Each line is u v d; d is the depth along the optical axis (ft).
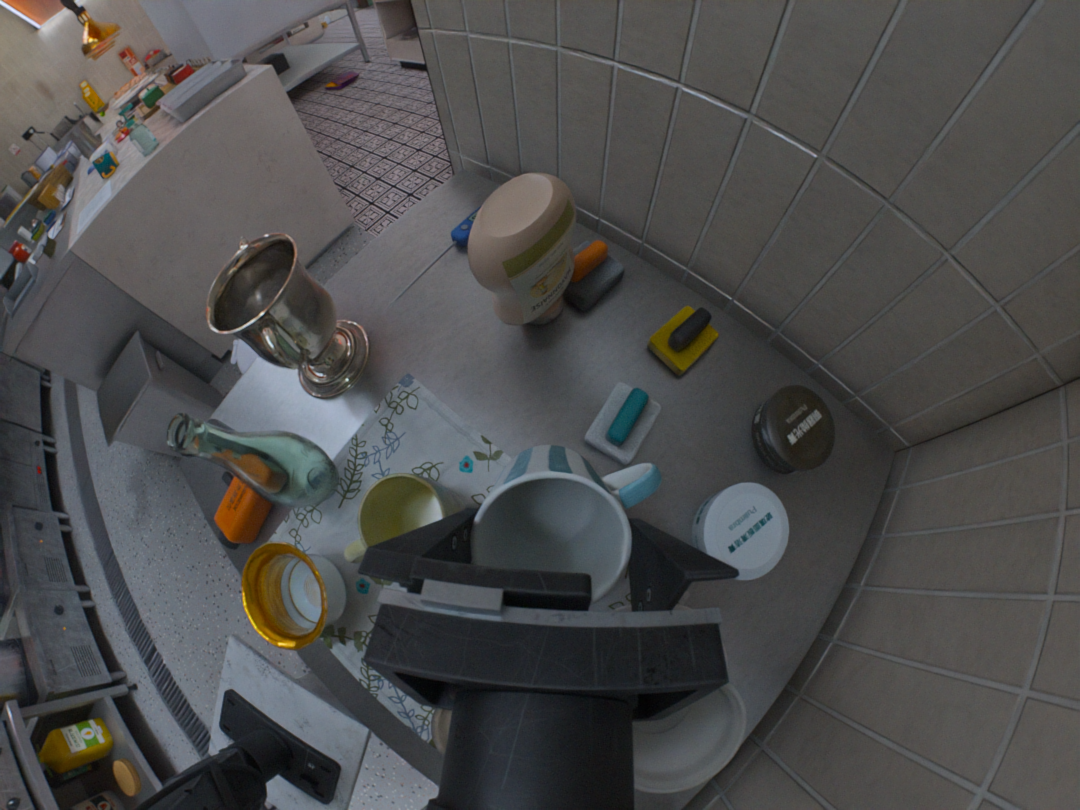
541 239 0.799
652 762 0.580
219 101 2.383
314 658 0.940
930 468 0.918
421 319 1.359
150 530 3.656
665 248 1.385
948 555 0.645
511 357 1.290
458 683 0.267
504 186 0.783
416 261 1.462
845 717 0.609
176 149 2.326
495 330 1.329
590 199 1.435
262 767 0.717
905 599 0.711
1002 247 0.443
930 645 0.524
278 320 0.855
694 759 0.565
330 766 0.869
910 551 0.810
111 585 3.302
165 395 2.964
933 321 0.733
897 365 0.940
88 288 2.193
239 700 0.940
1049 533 0.354
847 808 0.377
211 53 4.657
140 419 2.752
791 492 1.088
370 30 10.054
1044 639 0.253
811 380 1.224
